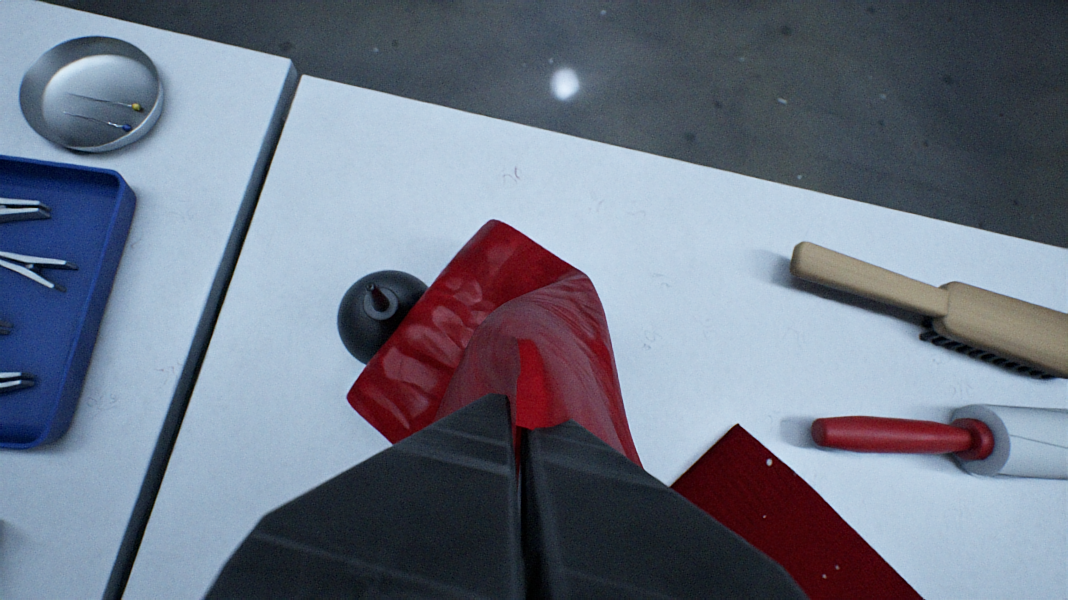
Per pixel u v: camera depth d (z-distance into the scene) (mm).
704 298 398
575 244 396
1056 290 435
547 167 408
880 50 1622
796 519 358
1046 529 387
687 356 386
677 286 398
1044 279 436
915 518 378
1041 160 1595
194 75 392
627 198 410
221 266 367
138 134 367
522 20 1499
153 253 360
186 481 330
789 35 1595
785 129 1516
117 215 341
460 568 51
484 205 395
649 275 397
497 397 104
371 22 1443
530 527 72
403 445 76
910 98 1593
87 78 380
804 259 377
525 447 97
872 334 407
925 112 1587
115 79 383
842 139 1531
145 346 346
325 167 388
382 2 1461
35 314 339
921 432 357
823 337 402
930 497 382
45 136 353
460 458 75
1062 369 383
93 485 324
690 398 379
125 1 1374
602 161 414
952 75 1631
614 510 67
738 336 394
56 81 375
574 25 1515
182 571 319
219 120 387
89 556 315
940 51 1648
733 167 1468
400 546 53
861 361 401
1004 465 352
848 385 395
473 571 51
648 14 1554
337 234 377
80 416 332
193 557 321
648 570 56
